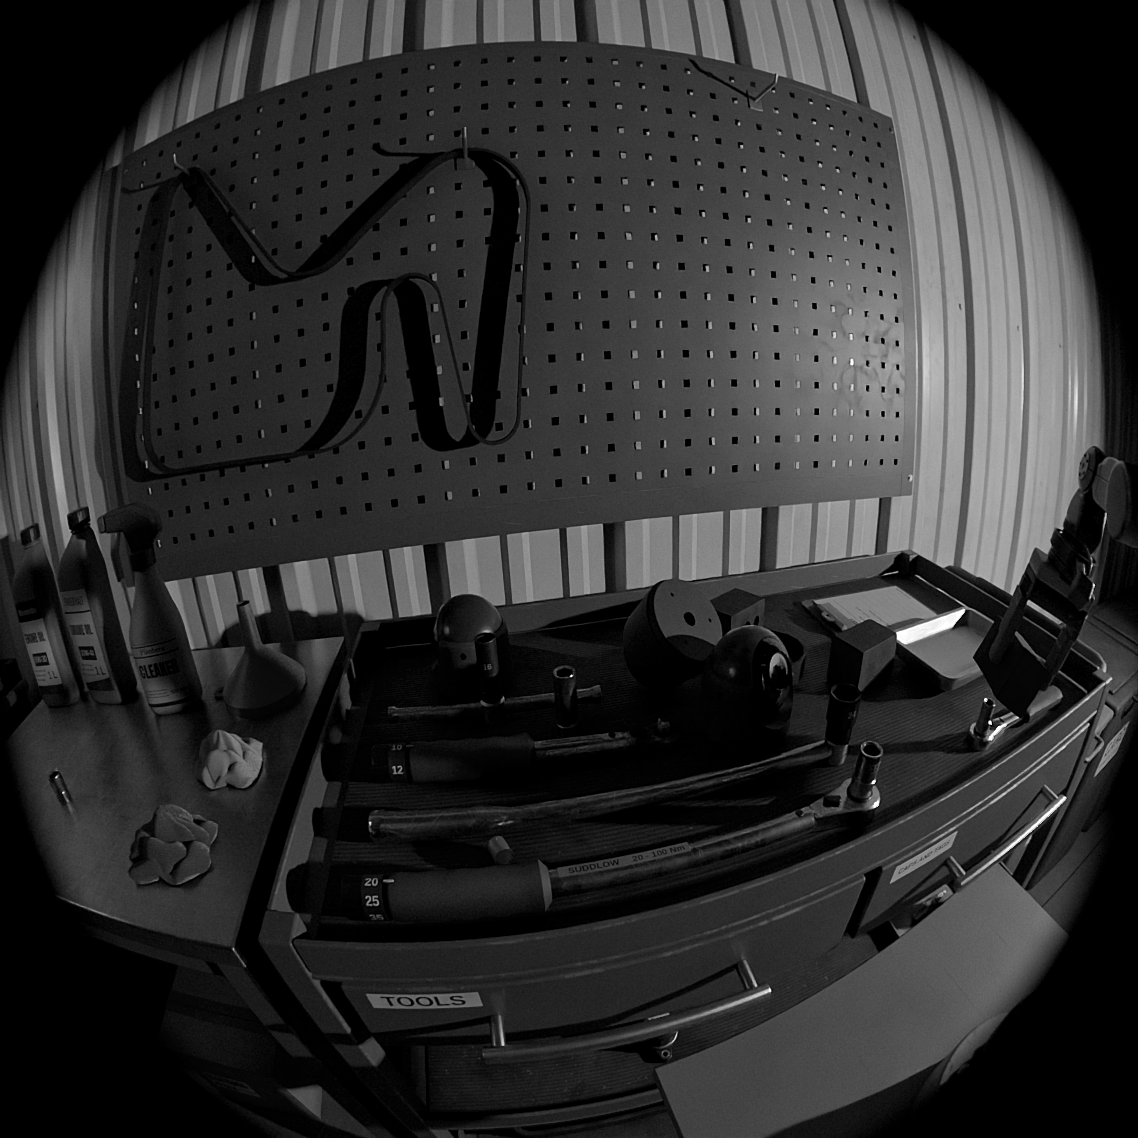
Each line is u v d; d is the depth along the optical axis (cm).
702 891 35.8
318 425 66.4
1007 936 28.6
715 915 31.9
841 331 74.6
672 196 65.1
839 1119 20.8
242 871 33.8
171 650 51.6
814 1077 24.8
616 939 30.8
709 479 78.0
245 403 63.3
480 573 80.7
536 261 65.3
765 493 80.2
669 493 77.6
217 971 29.2
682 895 35.7
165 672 51.6
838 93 64.8
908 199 72.8
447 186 60.1
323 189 56.7
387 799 46.5
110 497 64.4
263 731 52.0
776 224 68.2
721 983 35.3
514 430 67.8
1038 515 100.9
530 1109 43.5
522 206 62.7
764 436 77.5
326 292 61.4
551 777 49.3
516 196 62.1
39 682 48.4
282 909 31.1
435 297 64.5
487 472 72.4
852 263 71.5
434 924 34.0
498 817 41.8
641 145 62.2
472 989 30.4
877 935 58.8
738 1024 52.0
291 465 67.1
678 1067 28.4
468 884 33.8
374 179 57.9
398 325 64.7
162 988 84.1
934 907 59.0
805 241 69.5
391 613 80.0
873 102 64.5
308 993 28.9
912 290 74.3
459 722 57.9
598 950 30.9
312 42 50.7
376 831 40.1
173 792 40.8
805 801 42.6
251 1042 55.0
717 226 67.3
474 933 33.4
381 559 77.4
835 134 64.3
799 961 36.9
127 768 42.5
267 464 68.3
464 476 72.0
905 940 33.4
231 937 27.7
